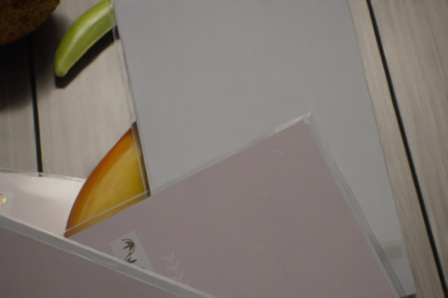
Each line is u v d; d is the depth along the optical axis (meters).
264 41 0.481
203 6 0.473
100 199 0.444
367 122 0.493
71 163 0.508
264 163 0.440
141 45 0.458
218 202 0.438
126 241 0.436
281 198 0.439
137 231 0.436
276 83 0.479
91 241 0.435
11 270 0.427
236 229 0.437
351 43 0.499
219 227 0.437
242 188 0.439
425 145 0.521
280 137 0.441
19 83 0.528
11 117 0.519
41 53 0.537
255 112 0.472
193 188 0.438
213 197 0.438
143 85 0.454
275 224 0.438
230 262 0.436
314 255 0.437
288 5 0.490
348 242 0.438
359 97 0.494
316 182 0.440
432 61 0.544
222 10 0.477
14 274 0.427
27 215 0.493
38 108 0.522
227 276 0.435
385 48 0.547
